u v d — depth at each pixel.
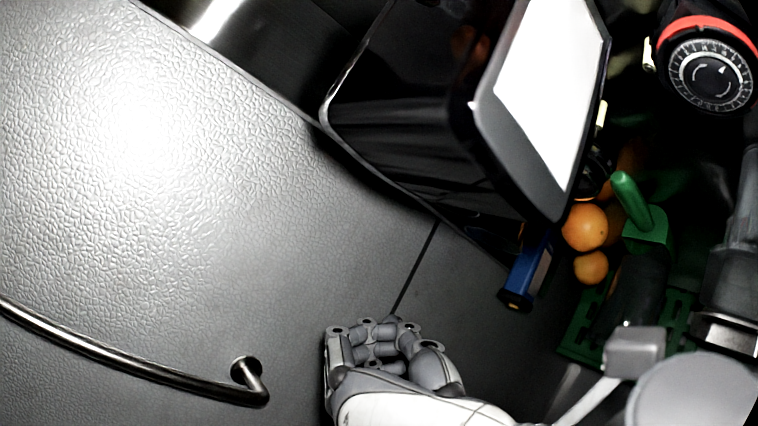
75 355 0.276
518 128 0.132
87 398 0.284
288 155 0.382
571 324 0.740
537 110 0.142
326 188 0.415
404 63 0.150
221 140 0.339
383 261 0.481
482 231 0.538
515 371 0.782
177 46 0.293
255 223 0.375
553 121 0.151
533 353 0.819
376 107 0.152
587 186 0.329
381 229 0.470
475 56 0.119
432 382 0.193
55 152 0.244
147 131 0.295
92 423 0.287
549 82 0.145
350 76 0.182
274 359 0.415
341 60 0.359
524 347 0.778
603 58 0.179
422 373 0.202
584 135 0.171
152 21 0.272
